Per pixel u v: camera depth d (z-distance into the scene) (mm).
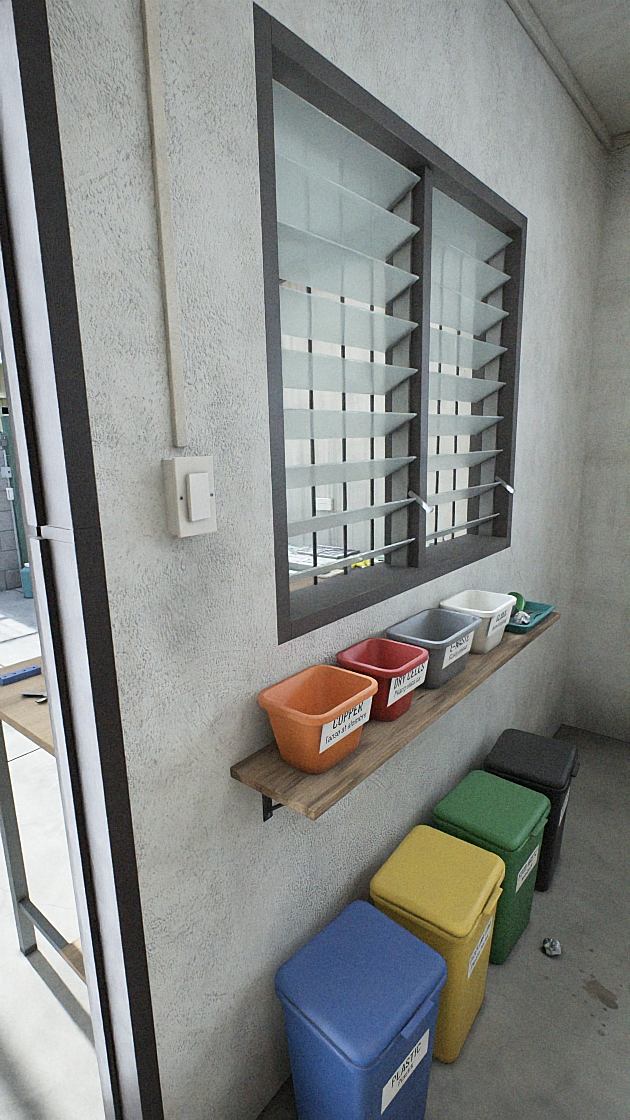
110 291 739
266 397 980
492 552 1854
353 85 1056
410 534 1516
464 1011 1301
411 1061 1077
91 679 785
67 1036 1393
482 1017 1413
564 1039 1357
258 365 956
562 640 2646
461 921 1202
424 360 1413
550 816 1711
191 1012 1019
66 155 676
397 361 1434
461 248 1668
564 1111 1212
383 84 1125
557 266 2003
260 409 972
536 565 2219
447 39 1284
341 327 1235
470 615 1427
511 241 1744
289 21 918
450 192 1461
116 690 818
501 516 1937
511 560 1999
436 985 1080
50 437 733
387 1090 1022
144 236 767
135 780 863
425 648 1270
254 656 1035
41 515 781
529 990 1479
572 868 1890
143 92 741
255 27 867
